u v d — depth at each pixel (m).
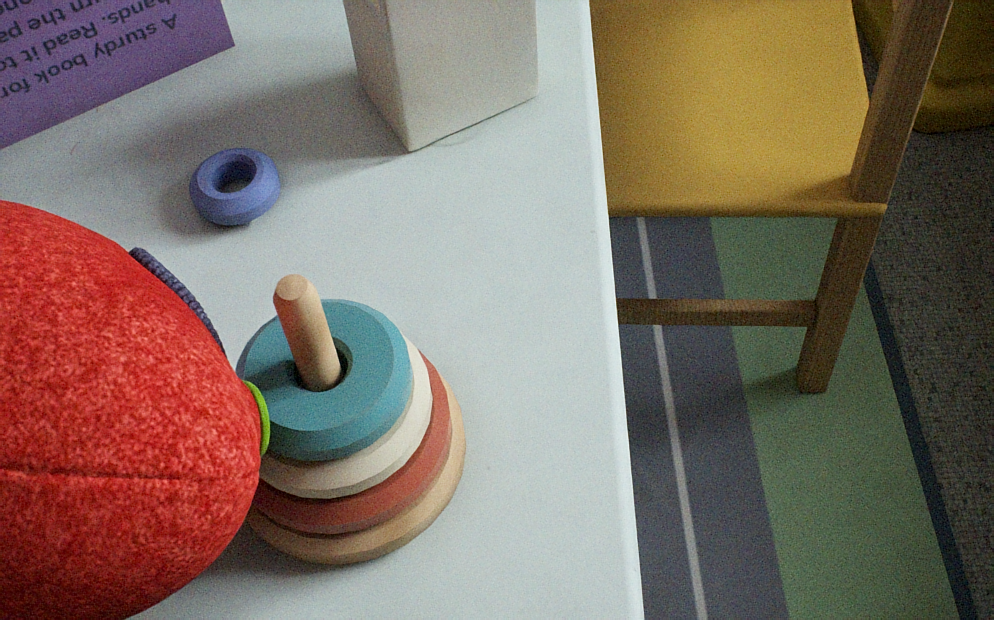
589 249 0.599
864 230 0.913
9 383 0.370
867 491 1.052
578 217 0.612
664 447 1.091
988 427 1.086
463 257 0.602
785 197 0.893
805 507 1.047
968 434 1.083
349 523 0.485
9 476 0.365
